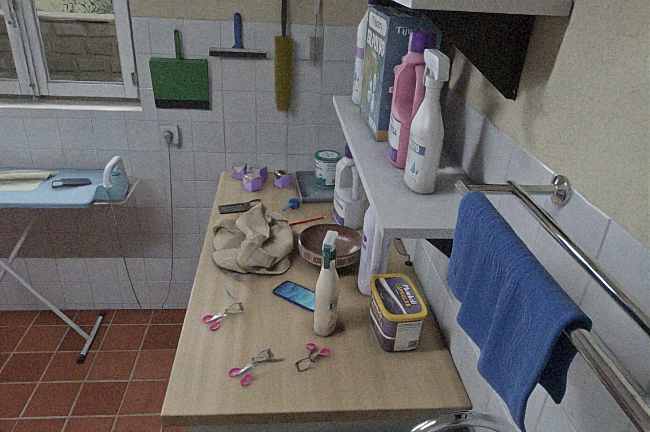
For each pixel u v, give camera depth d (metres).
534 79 0.849
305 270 1.521
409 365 1.190
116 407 2.257
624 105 0.630
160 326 2.750
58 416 2.202
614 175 0.646
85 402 2.273
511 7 0.732
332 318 1.245
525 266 0.545
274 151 2.489
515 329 0.558
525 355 0.531
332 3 2.192
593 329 0.688
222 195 1.948
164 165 2.476
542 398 0.814
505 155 0.952
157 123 2.376
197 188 2.547
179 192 2.550
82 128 2.358
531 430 0.848
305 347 1.225
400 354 1.221
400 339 1.199
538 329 0.502
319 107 2.404
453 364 1.201
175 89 2.275
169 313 2.850
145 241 2.665
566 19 0.758
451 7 0.725
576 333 0.458
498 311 0.579
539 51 0.835
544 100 0.817
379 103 1.262
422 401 1.095
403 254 1.539
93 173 2.349
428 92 0.961
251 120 2.406
